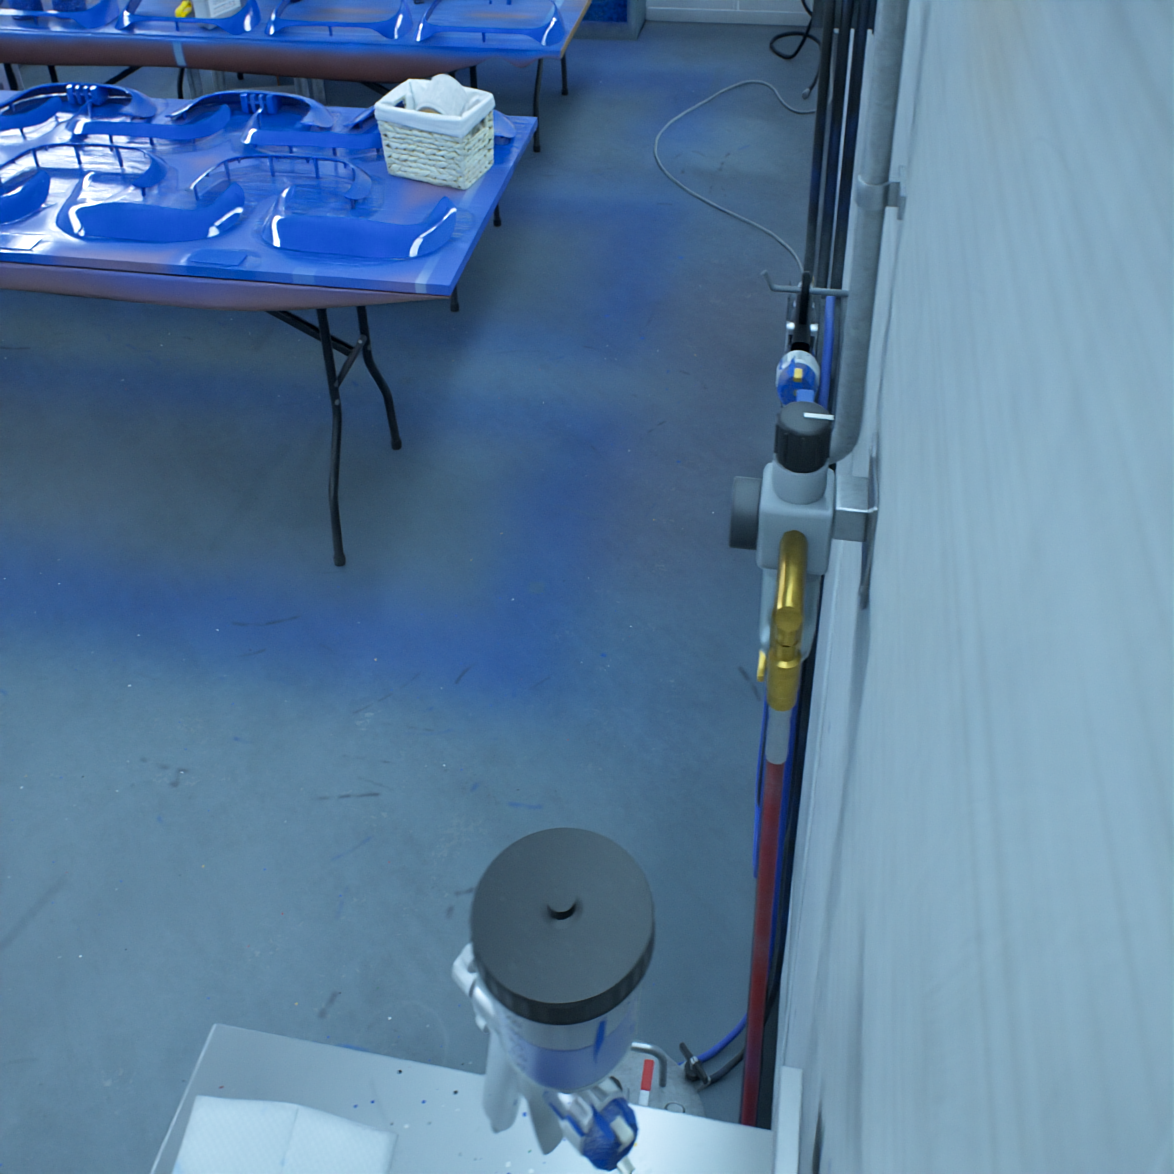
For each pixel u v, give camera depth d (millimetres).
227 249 2501
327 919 2274
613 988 629
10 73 3989
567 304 3941
